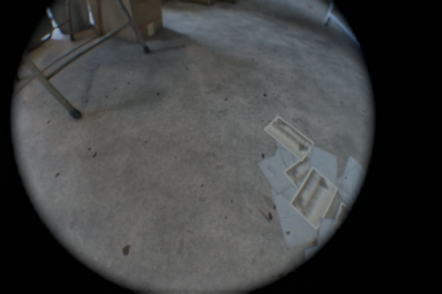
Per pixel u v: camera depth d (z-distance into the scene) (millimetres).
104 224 300
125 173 373
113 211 318
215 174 383
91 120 465
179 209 331
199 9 1182
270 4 1498
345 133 482
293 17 1277
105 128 450
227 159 410
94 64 651
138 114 489
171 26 932
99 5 692
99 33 836
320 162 411
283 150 433
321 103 569
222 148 429
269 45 846
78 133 434
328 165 405
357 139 468
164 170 383
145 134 445
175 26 934
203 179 374
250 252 282
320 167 401
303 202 344
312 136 468
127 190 348
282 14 1295
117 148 413
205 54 736
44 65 647
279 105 547
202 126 472
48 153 387
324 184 370
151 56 703
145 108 506
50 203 309
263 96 571
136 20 703
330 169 398
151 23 802
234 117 501
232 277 253
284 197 352
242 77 637
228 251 284
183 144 431
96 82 576
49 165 366
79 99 518
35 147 393
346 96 612
